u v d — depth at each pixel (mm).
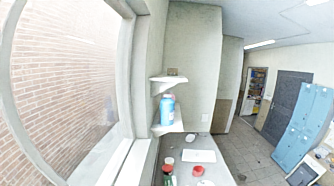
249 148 2143
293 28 977
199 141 1229
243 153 1992
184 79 614
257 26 1344
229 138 2612
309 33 864
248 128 3112
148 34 479
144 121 600
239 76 2366
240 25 1468
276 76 2311
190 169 797
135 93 552
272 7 709
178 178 692
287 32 1183
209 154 971
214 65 1209
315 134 899
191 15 1022
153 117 839
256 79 5489
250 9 907
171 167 724
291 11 622
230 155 1966
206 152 1002
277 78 2242
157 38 723
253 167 1542
